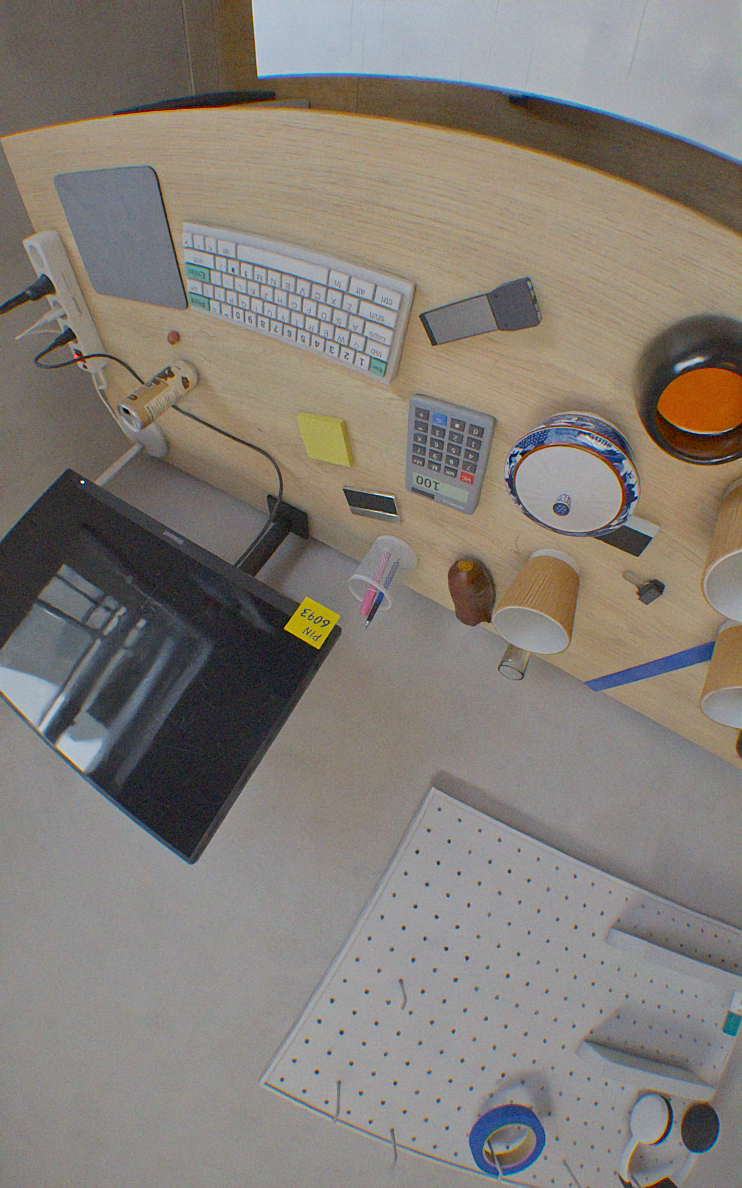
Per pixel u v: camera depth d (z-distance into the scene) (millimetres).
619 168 557
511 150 216
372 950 530
